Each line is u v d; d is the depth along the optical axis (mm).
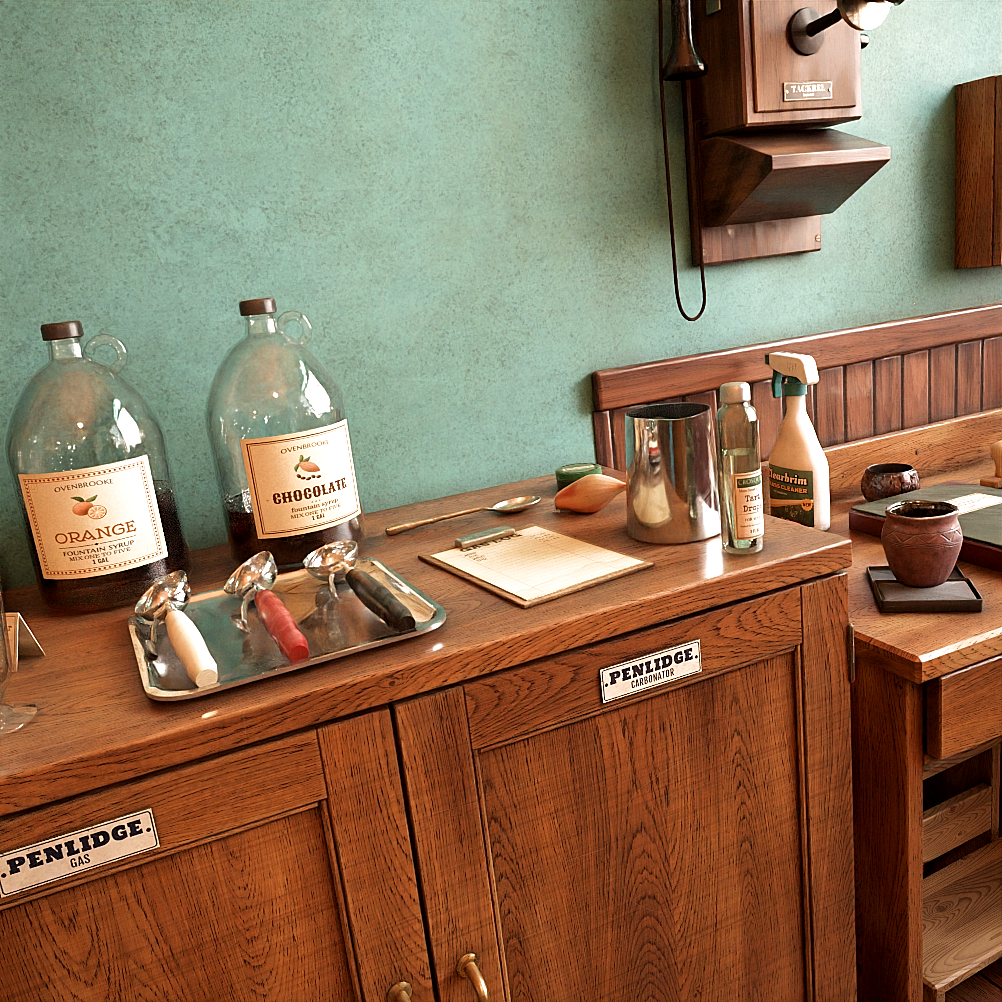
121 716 730
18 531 1106
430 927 828
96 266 1089
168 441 1156
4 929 687
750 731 952
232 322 1162
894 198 1553
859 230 1536
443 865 822
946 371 1669
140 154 1086
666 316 1416
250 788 736
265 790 742
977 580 1166
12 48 1017
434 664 777
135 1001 738
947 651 995
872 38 1476
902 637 1032
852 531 1405
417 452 1292
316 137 1162
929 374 1655
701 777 936
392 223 1220
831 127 1476
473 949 851
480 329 1297
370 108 1182
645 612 855
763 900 1004
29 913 692
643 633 865
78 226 1074
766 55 1254
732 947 998
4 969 692
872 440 1579
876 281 1570
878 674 1051
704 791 941
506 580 924
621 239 1361
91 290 1091
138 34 1063
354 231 1202
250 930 767
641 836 919
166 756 699
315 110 1156
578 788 877
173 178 1105
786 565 914
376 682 758
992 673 1036
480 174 1257
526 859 867
